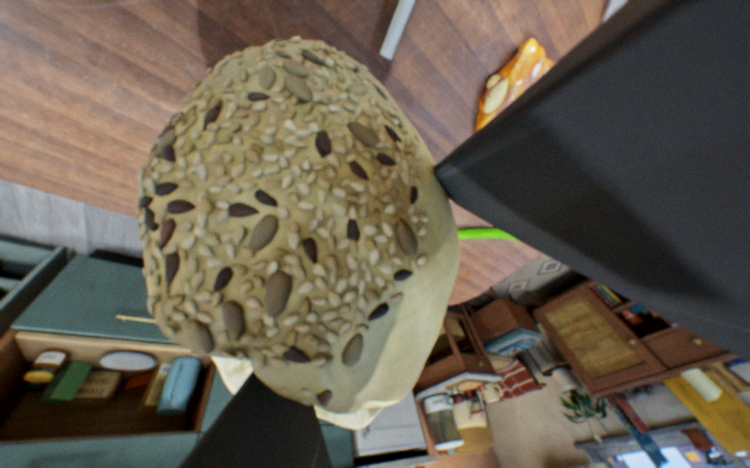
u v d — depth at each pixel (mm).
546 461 1826
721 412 1223
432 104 140
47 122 120
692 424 1366
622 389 1387
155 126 128
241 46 111
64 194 146
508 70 130
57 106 116
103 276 975
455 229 60
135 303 976
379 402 59
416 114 143
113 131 127
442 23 115
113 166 139
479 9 114
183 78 116
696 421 1360
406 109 140
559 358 1951
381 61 122
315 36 112
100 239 1049
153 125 128
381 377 50
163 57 110
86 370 931
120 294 967
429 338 58
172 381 924
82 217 965
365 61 121
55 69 107
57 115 119
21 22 96
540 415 1937
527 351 2145
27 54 103
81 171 139
